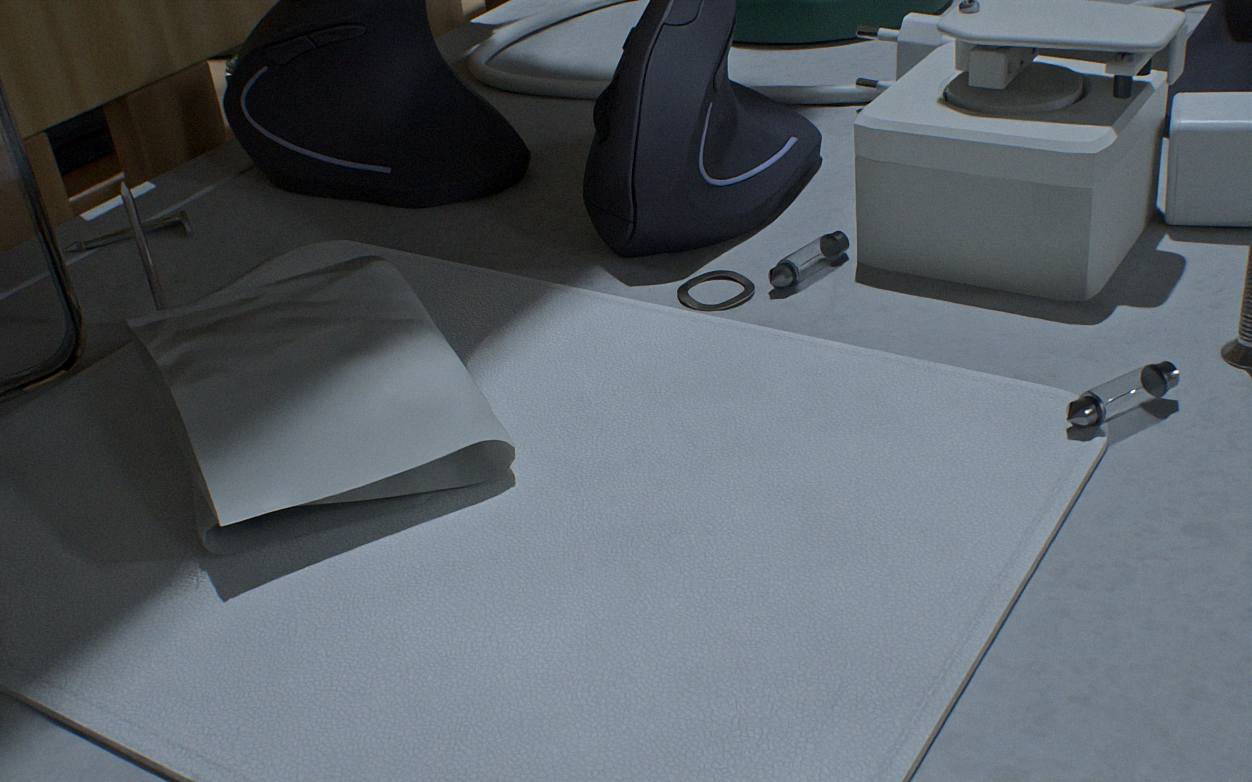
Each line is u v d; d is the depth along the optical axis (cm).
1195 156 39.6
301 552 31.4
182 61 53.1
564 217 45.8
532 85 55.6
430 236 45.6
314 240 46.2
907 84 40.5
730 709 25.9
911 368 35.4
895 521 30.2
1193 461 31.4
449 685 27.2
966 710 25.7
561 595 29.2
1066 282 37.7
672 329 38.3
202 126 54.6
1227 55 46.7
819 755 24.8
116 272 45.7
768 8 57.3
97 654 29.1
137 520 33.1
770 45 58.4
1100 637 26.9
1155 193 41.4
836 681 26.3
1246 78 45.0
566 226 45.2
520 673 27.3
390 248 45.1
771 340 37.2
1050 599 28.0
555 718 26.2
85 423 37.1
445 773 25.3
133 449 35.8
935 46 47.6
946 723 25.5
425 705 26.8
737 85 49.3
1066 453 31.7
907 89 40.2
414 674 27.6
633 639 27.8
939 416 33.4
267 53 48.3
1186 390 33.8
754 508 31.1
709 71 41.1
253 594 30.2
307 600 29.9
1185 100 40.6
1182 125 39.3
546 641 28.0
